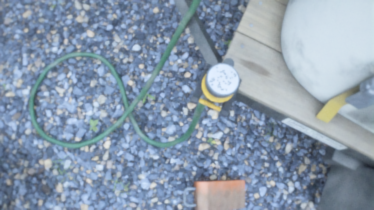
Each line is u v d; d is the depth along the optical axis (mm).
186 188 1117
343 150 863
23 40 1222
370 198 810
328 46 622
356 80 630
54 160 1148
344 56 600
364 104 629
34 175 1131
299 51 731
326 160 925
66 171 1146
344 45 578
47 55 1225
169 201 1164
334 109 764
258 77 804
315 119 800
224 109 626
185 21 841
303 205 1215
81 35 1256
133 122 1188
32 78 1194
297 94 807
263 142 1251
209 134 1235
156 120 1221
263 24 837
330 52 628
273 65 816
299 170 1247
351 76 631
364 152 801
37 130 1141
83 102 1206
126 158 1174
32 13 1257
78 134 1174
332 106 761
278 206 1210
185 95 1244
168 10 1323
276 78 809
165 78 1251
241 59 808
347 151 856
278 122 1277
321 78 717
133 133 1208
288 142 1263
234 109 1261
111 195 1148
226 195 1149
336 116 809
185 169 1197
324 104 811
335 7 550
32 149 1145
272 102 795
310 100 808
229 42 1308
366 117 743
